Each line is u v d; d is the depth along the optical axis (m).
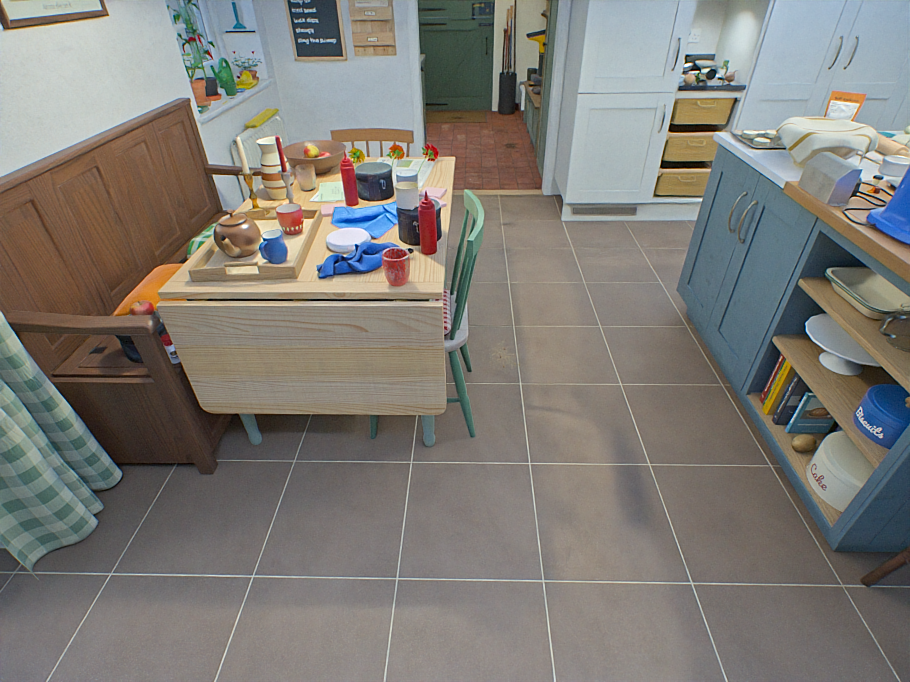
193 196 2.484
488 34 6.020
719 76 3.250
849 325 1.452
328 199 2.036
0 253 1.471
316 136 3.876
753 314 1.940
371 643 1.388
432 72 6.302
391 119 3.789
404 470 1.865
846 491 1.521
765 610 1.446
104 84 1.941
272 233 1.580
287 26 3.443
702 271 2.370
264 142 1.987
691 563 1.563
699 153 3.361
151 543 1.639
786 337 1.806
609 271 3.062
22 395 1.486
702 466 1.864
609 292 2.865
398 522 1.690
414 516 1.708
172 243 2.310
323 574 1.548
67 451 1.646
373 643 1.388
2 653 1.379
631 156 3.354
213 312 1.481
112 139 1.906
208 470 1.844
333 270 1.531
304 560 1.586
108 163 1.901
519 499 1.758
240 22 3.307
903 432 1.261
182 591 1.511
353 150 2.379
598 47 2.973
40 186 1.601
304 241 1.643
